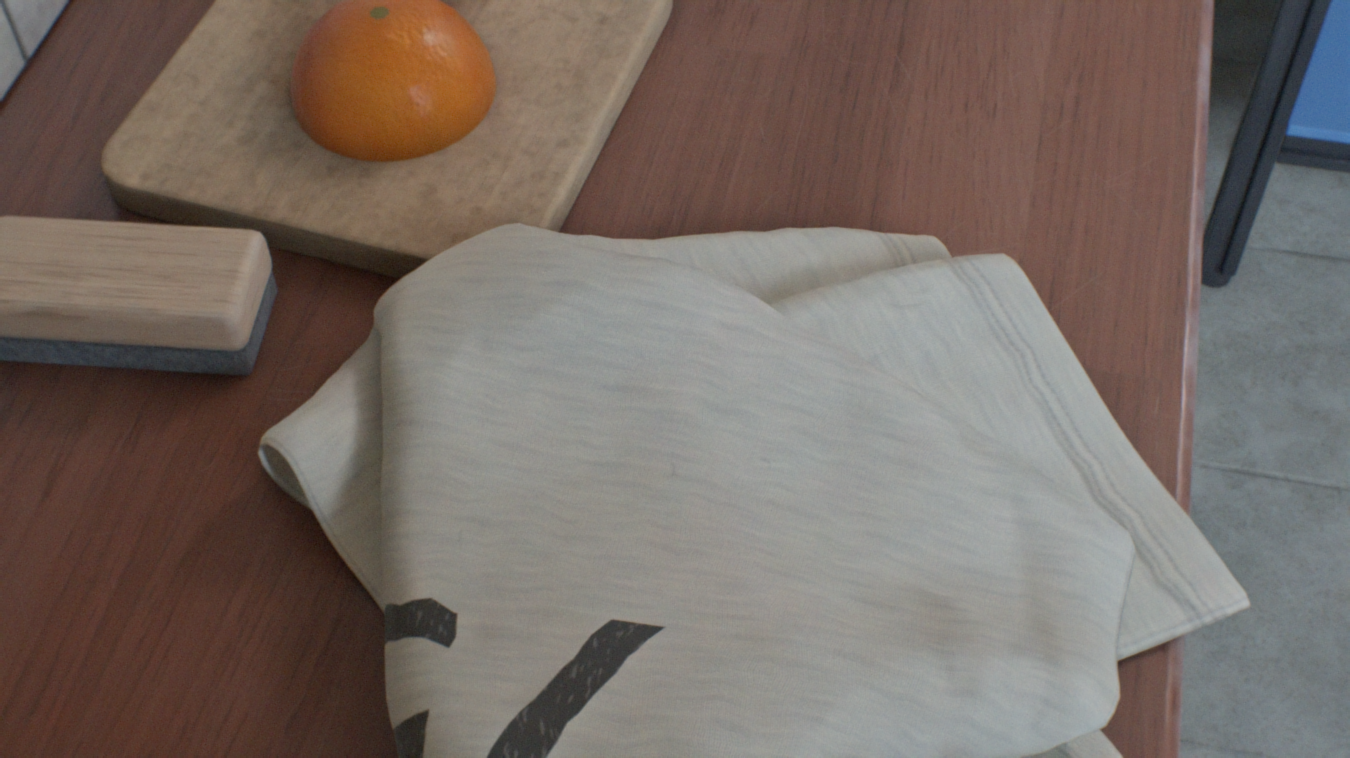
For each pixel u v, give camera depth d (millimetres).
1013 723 454
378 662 514
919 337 558
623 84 651
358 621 523
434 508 497
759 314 533
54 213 632
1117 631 497
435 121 618
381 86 609
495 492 499
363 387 546
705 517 489
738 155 645
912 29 687
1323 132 1610
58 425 571
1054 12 692
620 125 656
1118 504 538
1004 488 510
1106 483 543
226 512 548
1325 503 1627
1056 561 500
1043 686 457
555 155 623
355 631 520
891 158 642
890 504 504
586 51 658
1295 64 1559
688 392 517
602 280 530
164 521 547
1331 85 1646
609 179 638
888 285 565
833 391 521
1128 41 680
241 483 555
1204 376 1724
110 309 561
